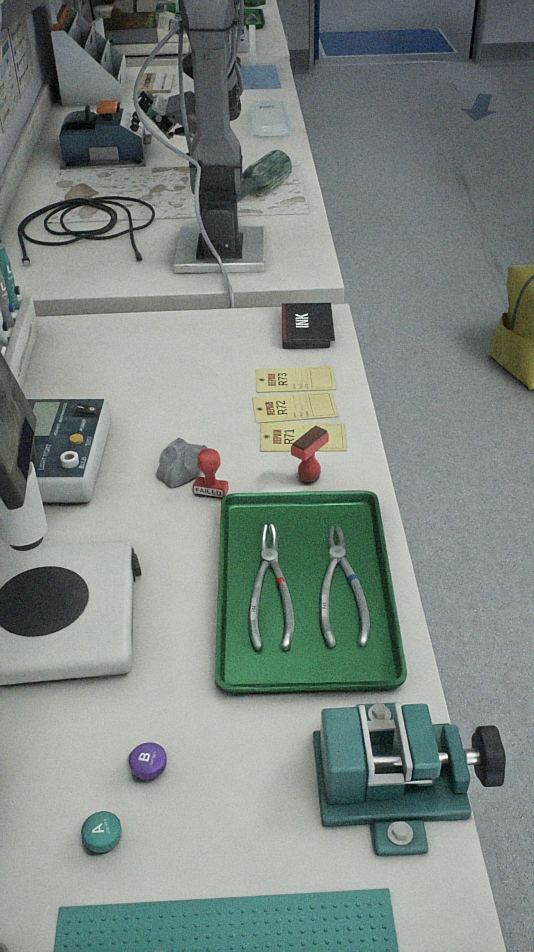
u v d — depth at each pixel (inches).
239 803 31.22
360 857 29.66
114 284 60.31
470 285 133.47
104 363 52.88
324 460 45.57
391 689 34.76
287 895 28.64
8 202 69.76
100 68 86.66
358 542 40.82
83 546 39.30
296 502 42.81
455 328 124.19
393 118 189.66
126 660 34.76
